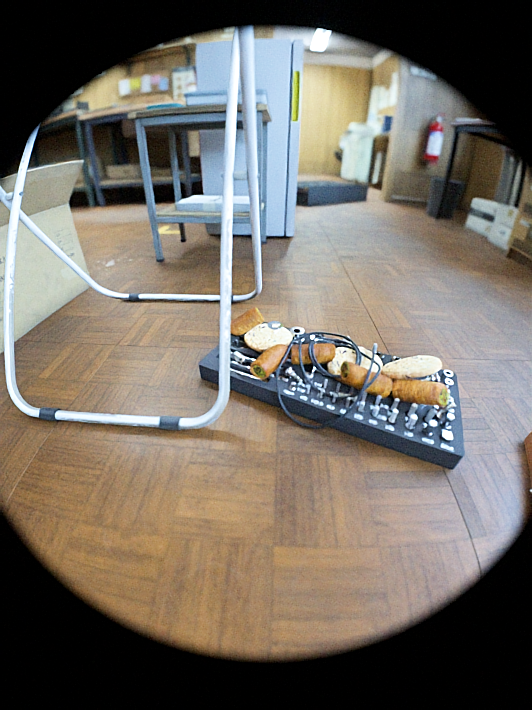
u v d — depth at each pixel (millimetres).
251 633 227
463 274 1055
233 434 428
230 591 260
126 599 243
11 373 424
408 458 394
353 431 423
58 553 270
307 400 441
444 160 2551
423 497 344
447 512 324
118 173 2312
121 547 288
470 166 2549
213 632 226
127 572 267
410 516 324
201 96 752
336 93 5684
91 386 505
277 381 458
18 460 365
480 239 1633
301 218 1850
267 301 808
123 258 1127
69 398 477
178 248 1237
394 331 684
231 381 494
